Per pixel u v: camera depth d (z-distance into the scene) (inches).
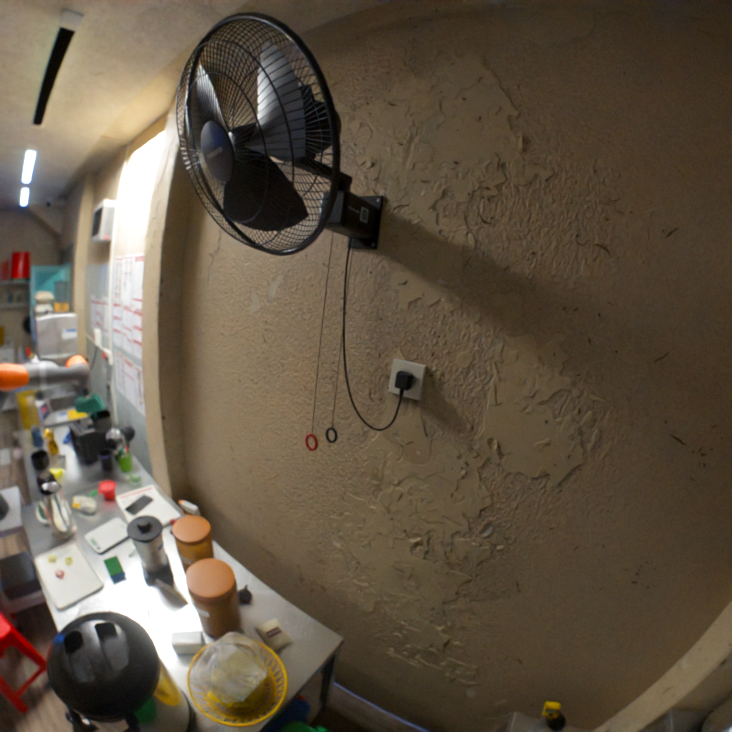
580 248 20.95
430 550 30.50
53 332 72.40
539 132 20.96
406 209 28.24
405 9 24.47
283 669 24.11
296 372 37.44
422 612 31.67
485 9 20.26
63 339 75.83
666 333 17.85
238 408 44.40
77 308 94.53
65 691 8.35
